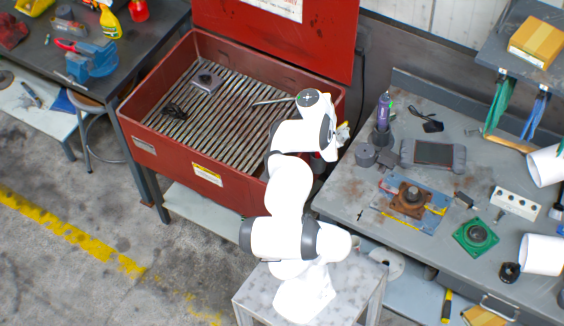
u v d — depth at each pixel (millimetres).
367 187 2476
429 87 2628
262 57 2874
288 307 2318
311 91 2044
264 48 2865
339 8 2504
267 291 2400
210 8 2866
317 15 2581
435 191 2441
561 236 2332
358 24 2607
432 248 2331
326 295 2344
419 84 2645
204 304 3222
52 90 3738
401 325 3124
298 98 2045
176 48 2929
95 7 2990
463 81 2556
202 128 2881
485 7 2237
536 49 1912
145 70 3761
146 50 2896
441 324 2784
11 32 2979
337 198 2456
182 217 3487
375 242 3005
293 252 1765
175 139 2858
